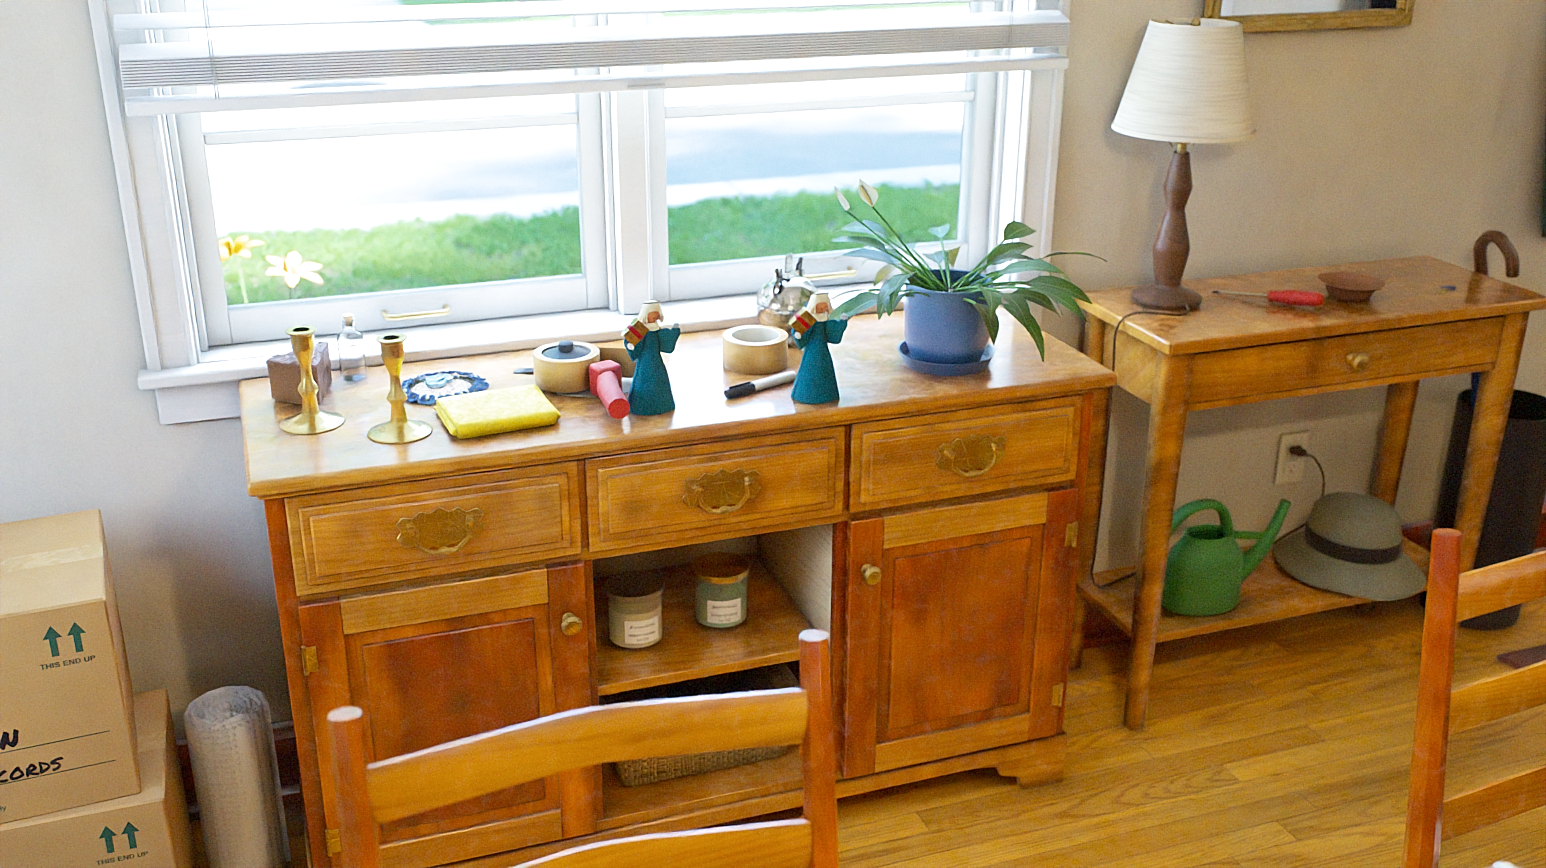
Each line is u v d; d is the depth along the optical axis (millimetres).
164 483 2345
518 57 2223
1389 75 2867
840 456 2242
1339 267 2909
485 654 2150
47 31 2066
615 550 2181
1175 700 2899
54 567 2048
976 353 2322
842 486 2263
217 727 2254
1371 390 3141
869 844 2482
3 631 1929
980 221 2758
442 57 2187
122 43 2091
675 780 2445
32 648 1952
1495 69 2949
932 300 2275
